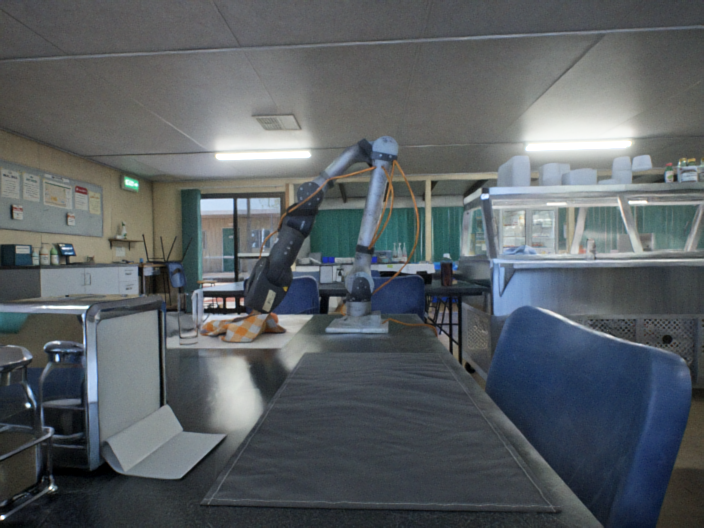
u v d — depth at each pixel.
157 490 0.294
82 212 4.948
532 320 0.673
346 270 7.391
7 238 3.926
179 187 6.413
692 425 2.016
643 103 3.503
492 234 2.344
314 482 0.301
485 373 2.415
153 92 3.128
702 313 2.212
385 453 0.344
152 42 2.417
